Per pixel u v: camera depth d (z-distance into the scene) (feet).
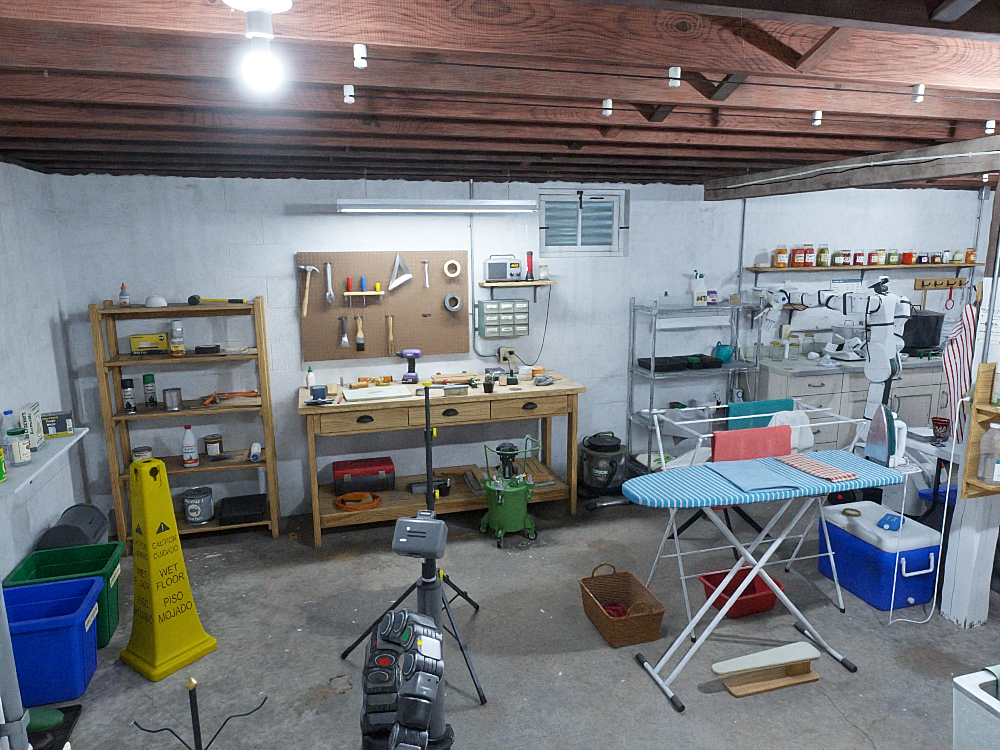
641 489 8.509
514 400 13.938
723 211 16.627
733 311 17.073
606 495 16.000
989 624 10.525
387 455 15.365
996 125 9.928
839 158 12.370
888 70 6.140
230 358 12.926
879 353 14.341
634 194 15.879
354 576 12.217
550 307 15.813
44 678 8.754
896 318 14.798
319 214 13.974
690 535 13.792
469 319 15.309
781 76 5.952
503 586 11.816
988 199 18.706
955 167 10.061
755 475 8.919
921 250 18.596
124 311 12.257
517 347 15.763
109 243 12.991
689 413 11.019
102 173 12.793
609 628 9.938
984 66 6.435
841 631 10.372
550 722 8.465
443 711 4.715
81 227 12.808
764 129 8.864
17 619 9.324
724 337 17.324
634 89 6.874
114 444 12.681
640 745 8.066
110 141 10.206
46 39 5.405
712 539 13.599
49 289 12.092
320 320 14.299
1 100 7.561
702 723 8.424
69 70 5.537
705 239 16.636
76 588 9.504
